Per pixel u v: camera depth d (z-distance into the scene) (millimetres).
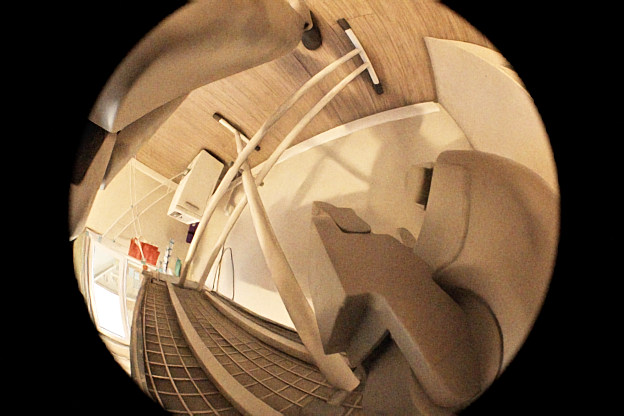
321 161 709
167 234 1178
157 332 93
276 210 753
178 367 58
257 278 652
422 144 447
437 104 443
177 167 1049
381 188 489
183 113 559
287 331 307
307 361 167
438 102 434
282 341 209
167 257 831
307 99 593
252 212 248
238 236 879
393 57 324
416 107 496
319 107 376
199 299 377
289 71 454
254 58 55
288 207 711
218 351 143
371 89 501
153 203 1003
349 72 442
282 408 58
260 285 626
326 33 280
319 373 139
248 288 662
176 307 195
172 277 498
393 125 552
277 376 119
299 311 136
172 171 1099
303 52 369
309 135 808
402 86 442
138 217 818
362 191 527
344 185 581
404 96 487
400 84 436
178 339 117
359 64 398
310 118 380
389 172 492
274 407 57
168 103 123
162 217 1146
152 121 106
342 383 78
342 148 666
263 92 549
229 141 841
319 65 425
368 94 529
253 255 728
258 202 262
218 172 975
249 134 800
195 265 1243
